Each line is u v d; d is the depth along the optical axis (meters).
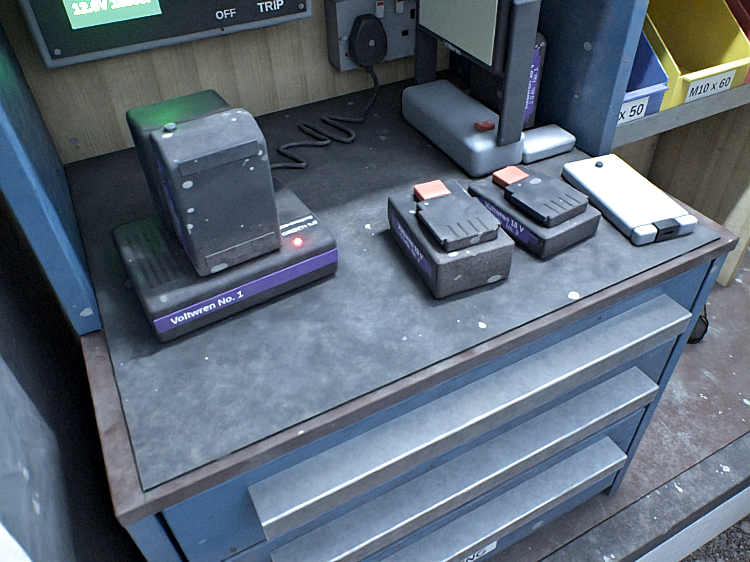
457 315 0.508
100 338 0.505
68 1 0.555
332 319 0.509
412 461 0.468
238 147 0.429
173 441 0.422
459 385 0.501
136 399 0.451
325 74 0.819
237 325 0.507
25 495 0.426
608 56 0.630
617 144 0.802
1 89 0.430
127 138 0.743
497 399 0.494
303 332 0.499
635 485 0.920
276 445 0.422
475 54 0.617
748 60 0.835
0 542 0.265
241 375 0.466
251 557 0.504
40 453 0.498
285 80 0.797
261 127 0.782
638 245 0.573
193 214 0.441
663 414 1.016
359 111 0.809
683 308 0.568
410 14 0.795
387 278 0.547
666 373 0.716
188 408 0.443
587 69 0.662
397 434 0.472
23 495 0.422
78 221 0.632
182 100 0.499
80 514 0.552
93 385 0.466
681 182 1.259
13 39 0.627
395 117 0.792
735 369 1.085
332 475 0.446
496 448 0.584
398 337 0.491
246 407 0.442
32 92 0.664
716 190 1.191
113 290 0.546
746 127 1.093
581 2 0.639
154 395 0.453
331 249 0.526
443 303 0.520
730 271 1.224
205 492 0.421
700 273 0.597
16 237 0.723
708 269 0.606
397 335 0.493
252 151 0.437
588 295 0.523
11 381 0.492
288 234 0.526
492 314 0.508
